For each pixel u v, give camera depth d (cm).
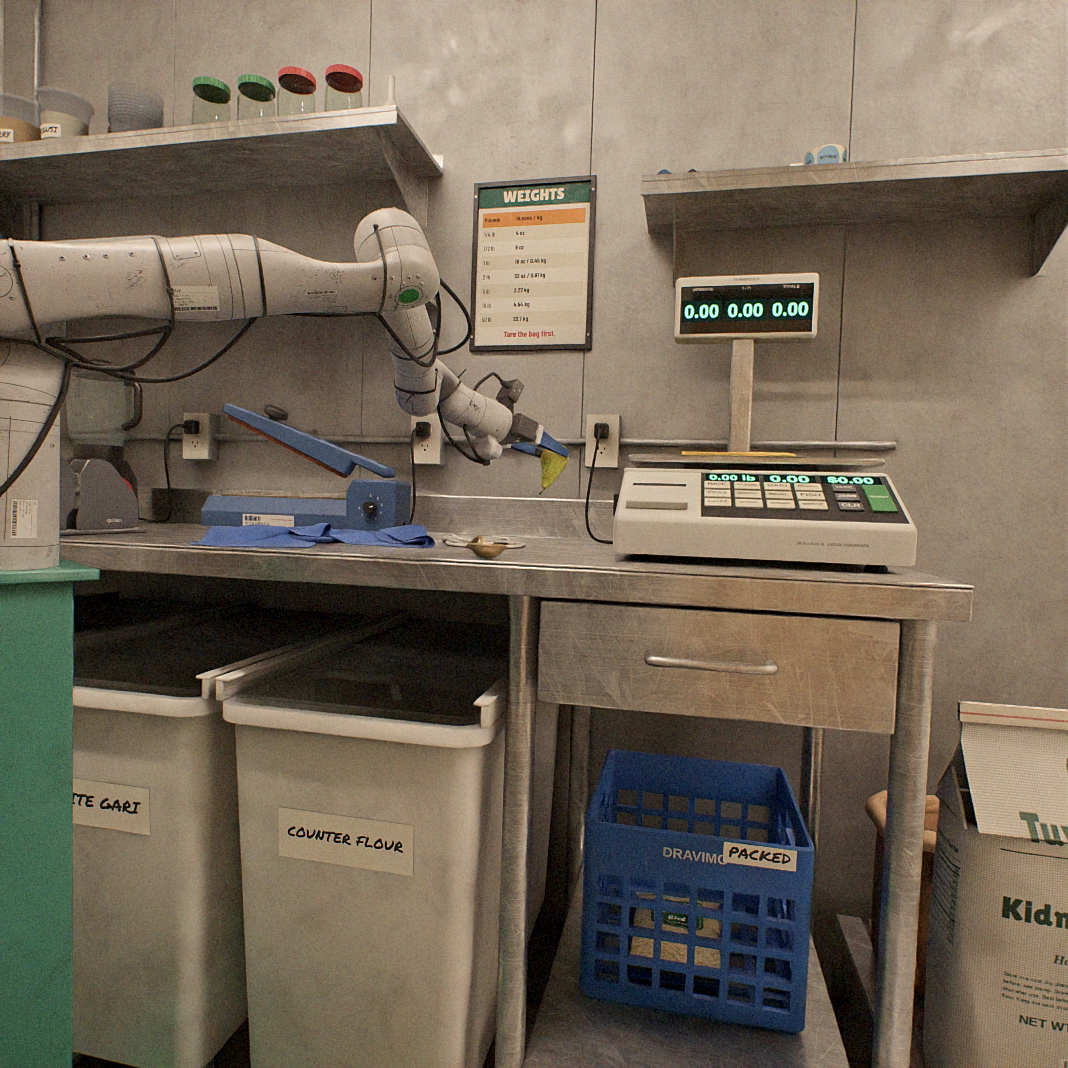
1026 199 129.5
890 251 142.1
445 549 107.1
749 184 123.9
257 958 98.6
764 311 129.0
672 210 139.7
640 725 156.3
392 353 105.1
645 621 84.1
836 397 145.3
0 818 70.2
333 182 167.0
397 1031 94.6
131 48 178.4
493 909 105.7
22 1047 72.6
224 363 175.6
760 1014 99.5
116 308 72.8
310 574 93.0
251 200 172.5
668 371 152.4
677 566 88.9
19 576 68.8
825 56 143.5
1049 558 137.9
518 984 92.9
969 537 140.8
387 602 168.4
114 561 99.6
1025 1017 88.2
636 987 103.2
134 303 73.3
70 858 74.9
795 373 146.8
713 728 152.9
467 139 160.3
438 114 161.6
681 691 83.5
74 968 105.8
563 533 154.9
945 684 142.7
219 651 120.5
